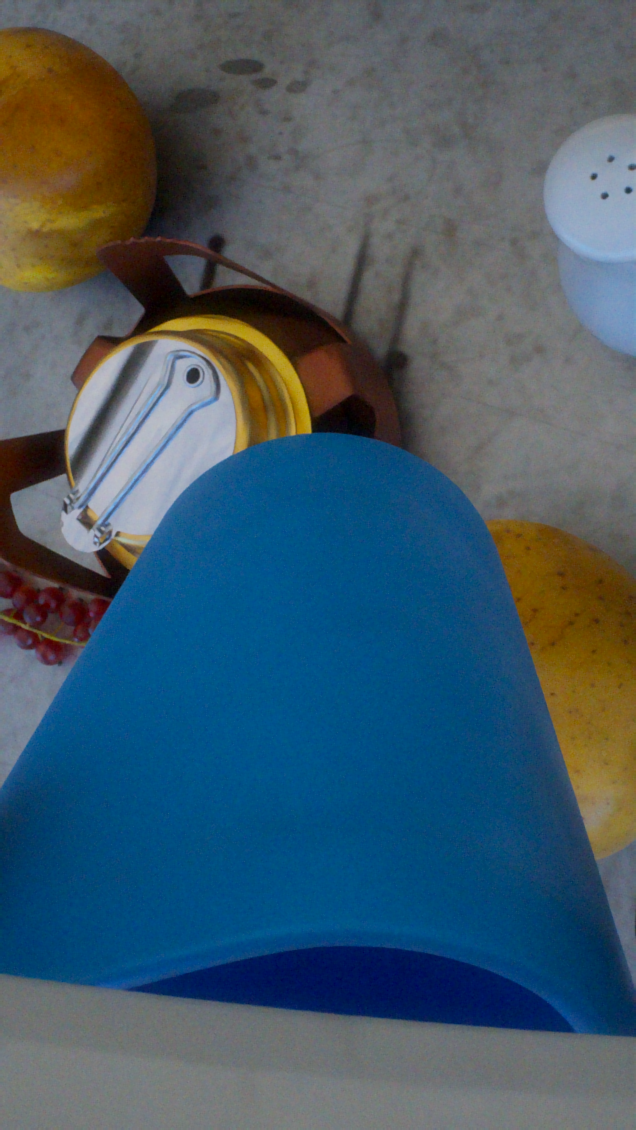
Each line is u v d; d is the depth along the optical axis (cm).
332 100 35.8
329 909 7.2
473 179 33.7
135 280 32.8
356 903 7.3
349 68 35.7
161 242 29.9
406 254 34.3
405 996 13.9
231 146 37.2
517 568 27.2
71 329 39.2
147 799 9.2
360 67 35.5
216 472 15.7
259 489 14.4
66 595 38.4
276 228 36.3
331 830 8.0
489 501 32.7
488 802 8.9
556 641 26.1
